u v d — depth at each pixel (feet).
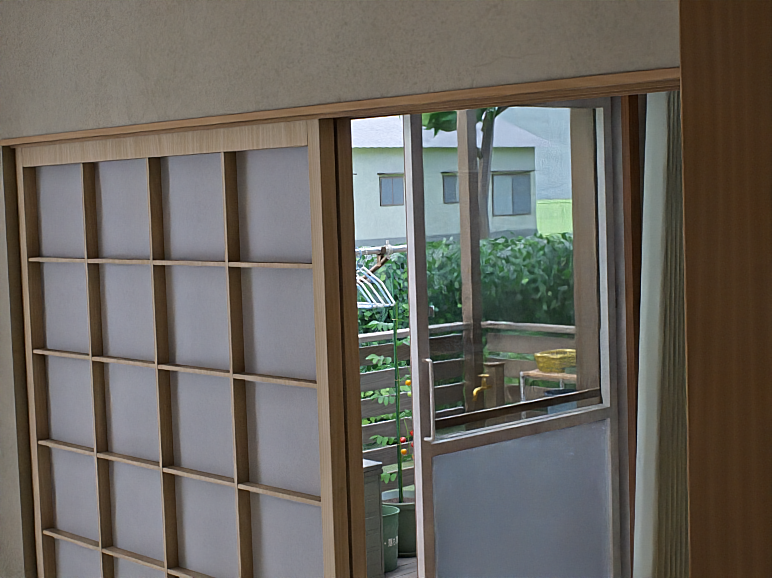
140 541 9.055
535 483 16.031
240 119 7.617
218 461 8.348
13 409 9.807
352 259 7.502
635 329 16.969
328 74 7.077
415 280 14.550
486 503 15.463
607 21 5.767
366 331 32.502
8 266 9.724
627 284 16.960
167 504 8.674
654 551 16.801
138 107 8.370
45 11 9.097
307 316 7.635
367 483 20.552
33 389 9.754
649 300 16.642
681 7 1.699
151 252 8.552
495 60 6.238
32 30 9.238
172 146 8.289
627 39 5.699
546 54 6.019
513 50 6.156
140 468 8.990
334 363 7.415
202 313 8.359
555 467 16.271
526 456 15.909
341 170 7.431
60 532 9.739
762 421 1.657
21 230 9.715
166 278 8.614
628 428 17.104
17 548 9.918
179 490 8.678
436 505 14.917
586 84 5.854
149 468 8.912
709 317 1.702
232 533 8.296
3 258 9.755
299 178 7.601
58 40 9.000
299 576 7.852
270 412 7.939
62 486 9.754
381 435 23.392
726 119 1.664
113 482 9.248
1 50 9.569
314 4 7.118
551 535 16.256
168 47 8.096
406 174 14.532
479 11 6.288
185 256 8.447
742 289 1.665
